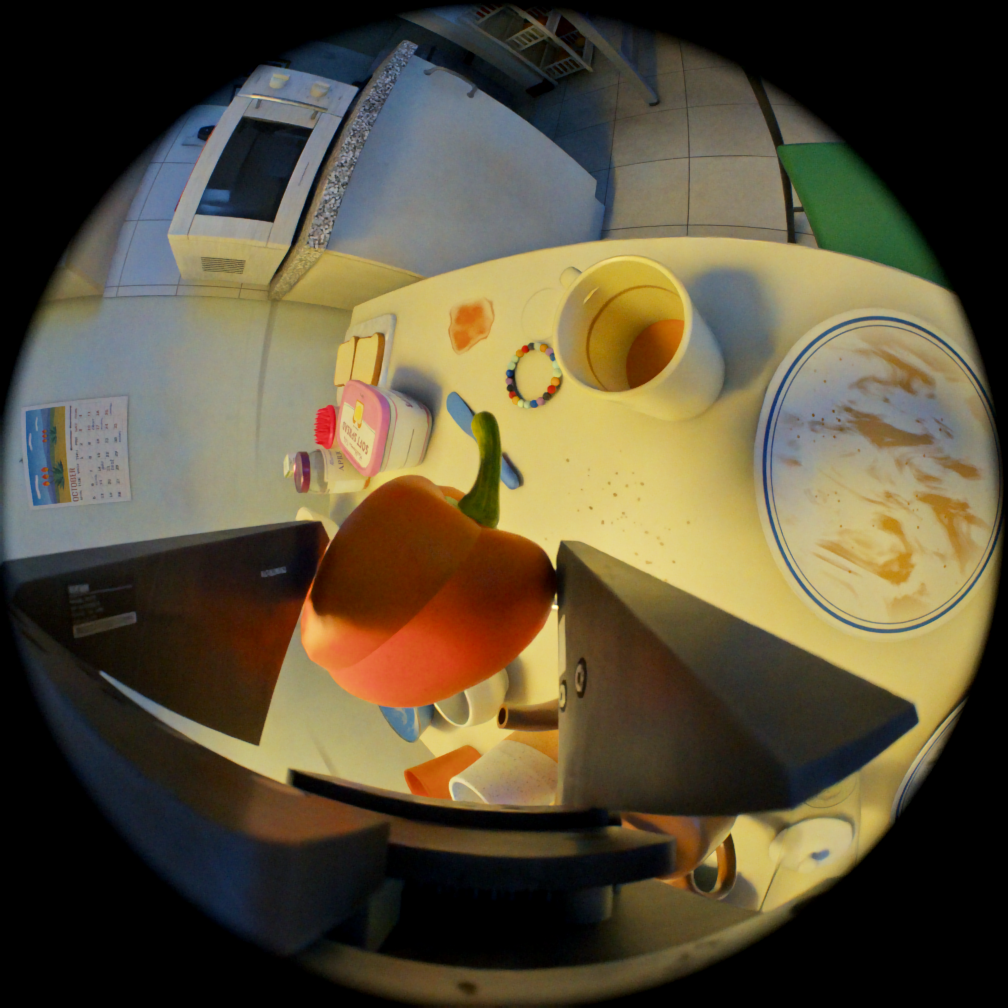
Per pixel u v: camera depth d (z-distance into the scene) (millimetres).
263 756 621
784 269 145
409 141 430
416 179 487
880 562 121
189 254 386
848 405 131
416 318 451
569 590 85
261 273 586
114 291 402
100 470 538
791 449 159
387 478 529
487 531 100
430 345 428
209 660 53
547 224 740
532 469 323
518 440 332
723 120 500
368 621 88
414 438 418
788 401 155
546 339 298
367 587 87
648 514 246
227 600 61
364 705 912
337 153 359
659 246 207
